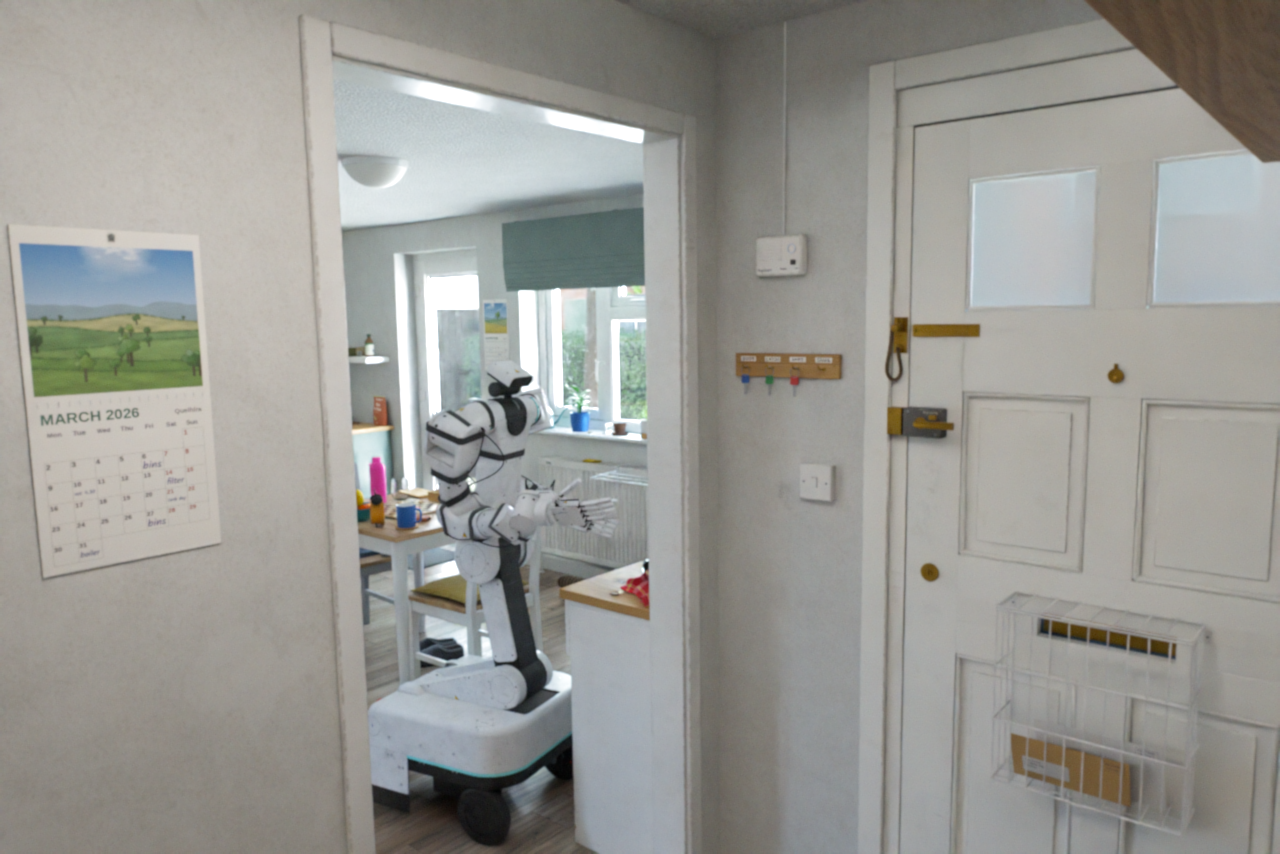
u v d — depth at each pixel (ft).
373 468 14.270
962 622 6.701
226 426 4.618
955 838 6.929
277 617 4.900
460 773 9.246
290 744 5.009
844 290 7.014
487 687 9.629
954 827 6.914
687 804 7.917
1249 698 5.594
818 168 7.046
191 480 4.490
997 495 6.464
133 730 4.374
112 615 4.267
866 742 7.251
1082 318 5.970
